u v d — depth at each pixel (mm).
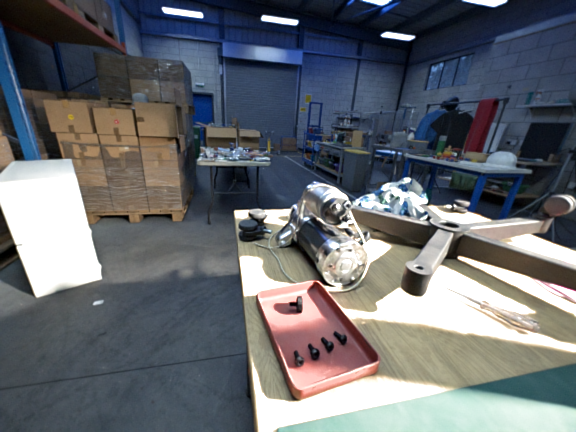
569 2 5820
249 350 323
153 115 2324
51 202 1454
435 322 385
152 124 2349
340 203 457
